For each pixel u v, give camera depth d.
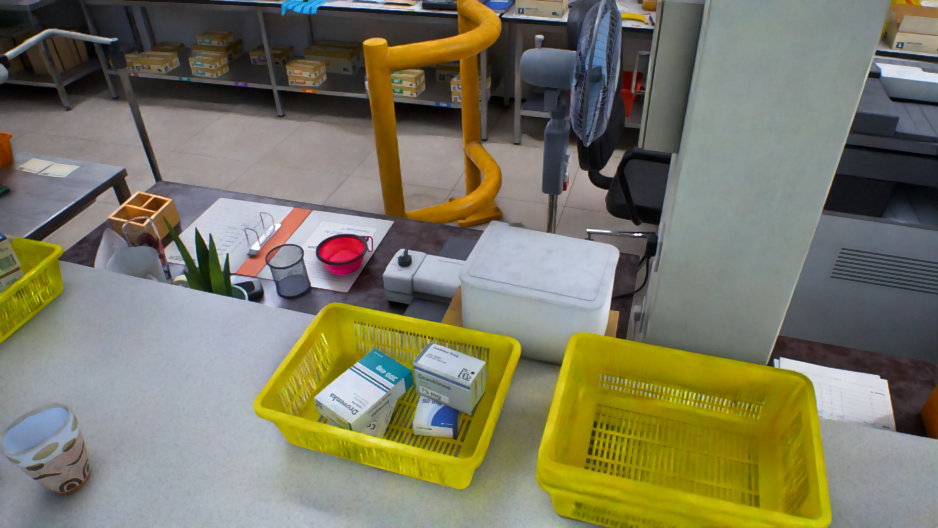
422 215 2.474
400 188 2.366
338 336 1.007
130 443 0.890
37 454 0.757
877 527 0.763
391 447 0.775
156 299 1.147
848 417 1.187
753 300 1.225
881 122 1.420
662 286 1.270
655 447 0.824
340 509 0.805
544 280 0.965
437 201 3.303
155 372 1.001
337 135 3.952
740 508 0.657
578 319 0.939
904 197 1.620
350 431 0.794
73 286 1.181
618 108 2.586
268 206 1.865
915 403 1.230
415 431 0.887
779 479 0.778
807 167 1.045
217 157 3.756
